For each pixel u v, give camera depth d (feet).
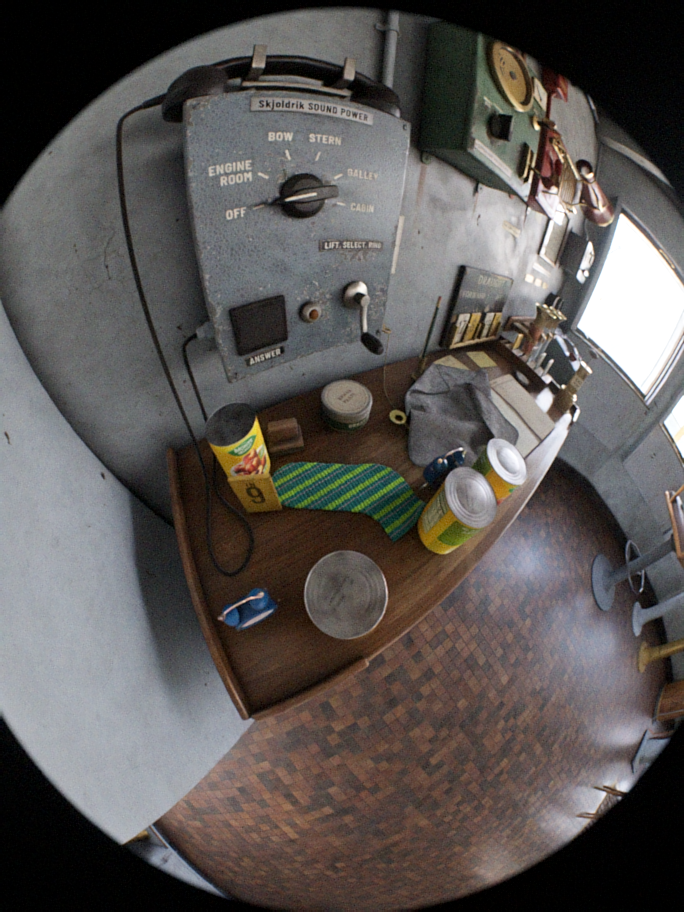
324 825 1.044
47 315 0.296
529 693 2.274
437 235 1.100
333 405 1.323
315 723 2.316
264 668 0.722
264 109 0.170
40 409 0.384
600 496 4.323
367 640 0.819
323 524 1.088
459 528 0.803
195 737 0.505
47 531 0.343
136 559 0.912
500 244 1.329
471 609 3.356
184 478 1.156
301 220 0.510
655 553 1.679
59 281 0.265
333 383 1.430
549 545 3.961
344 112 0.237
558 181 0.504
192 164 0.223
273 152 0.299
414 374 1.746
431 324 1.390
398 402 1.572
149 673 0.552
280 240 0.532
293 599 0.895
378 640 0.820
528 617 3.153
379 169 0.441
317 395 1.558
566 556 3.779
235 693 0.594
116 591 0.637
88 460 0.726
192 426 1.233
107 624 0.481
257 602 0.668
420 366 1.642
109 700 0.264
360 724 2.335
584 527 4.173
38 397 0.368
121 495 0.981
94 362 0.611
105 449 0.898
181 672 0.766
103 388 0.716
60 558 0.373
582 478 4.715
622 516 3.653
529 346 2.317
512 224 1.170
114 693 0.307
